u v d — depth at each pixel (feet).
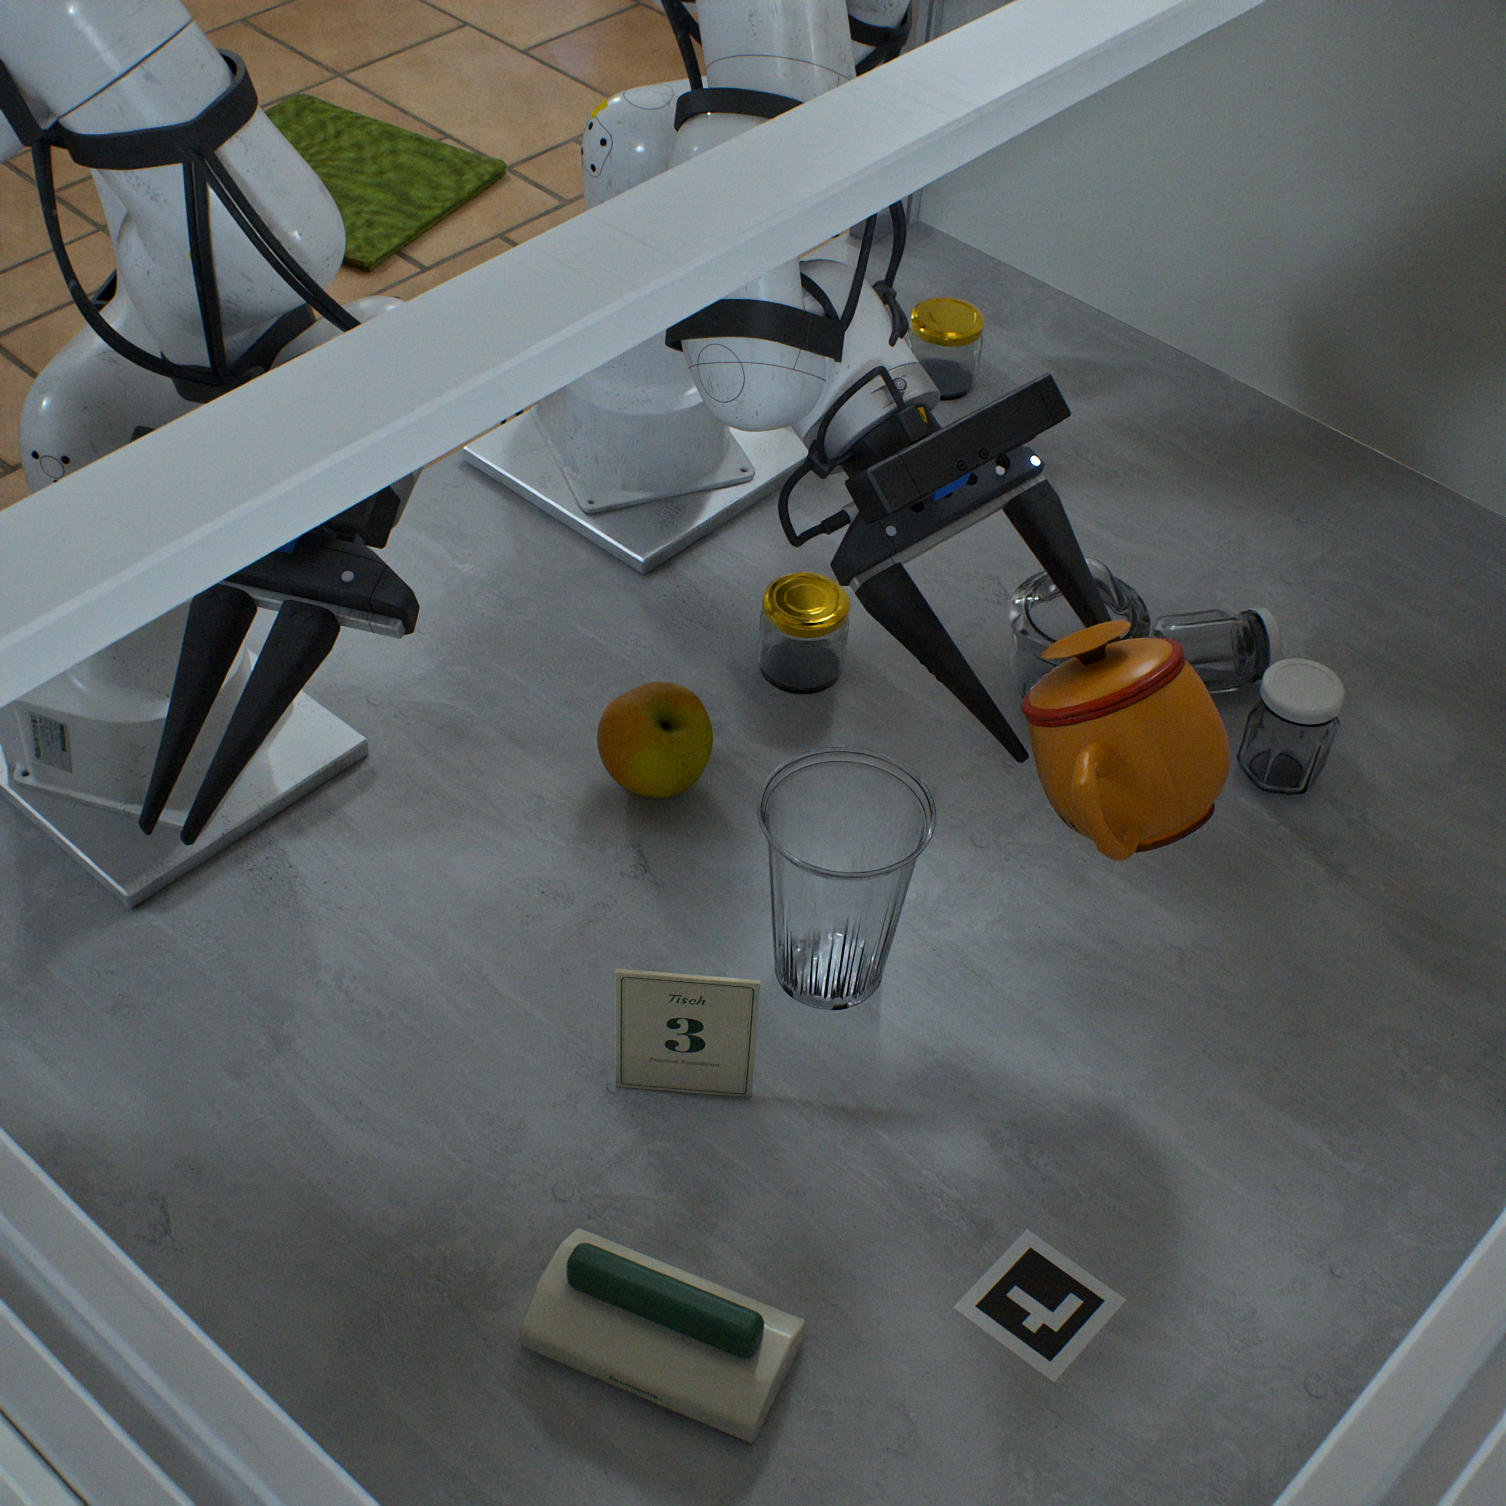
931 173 1.856
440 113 11.298
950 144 1.855
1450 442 5.129
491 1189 3.653
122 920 4.030
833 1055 3.893
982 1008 3.987
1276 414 5.383
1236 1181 3.739
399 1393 3.372
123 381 3.661
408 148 10.871
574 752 4.408
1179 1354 3.491
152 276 3.317
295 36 11.859
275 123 11.000
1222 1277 3.599
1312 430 5.342
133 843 4.109
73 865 4.120
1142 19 2.011
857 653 4.665
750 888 4.169
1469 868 4.301
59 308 9.865
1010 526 5.005
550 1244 3.582
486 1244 3.575
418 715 4.462
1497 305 4.846
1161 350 5.558
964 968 4.054
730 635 4.686
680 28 3.794
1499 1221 1.139
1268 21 4.867
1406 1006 4.038
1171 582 4.891
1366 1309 3.566
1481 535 5.078
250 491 1.438
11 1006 3.871
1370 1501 1.020
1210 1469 3.346
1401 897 4.236
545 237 1.681
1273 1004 4.027
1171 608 4.826
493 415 1.575
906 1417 3.388
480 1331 3.459
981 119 1.872
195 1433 1.019
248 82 3.195
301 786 4.252
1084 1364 3.470
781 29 3.585
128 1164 3.646
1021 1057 3.911
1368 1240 3.664
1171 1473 3.339
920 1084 3.857
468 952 4.020
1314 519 5.085
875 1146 3.757
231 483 1.443
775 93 3.615
